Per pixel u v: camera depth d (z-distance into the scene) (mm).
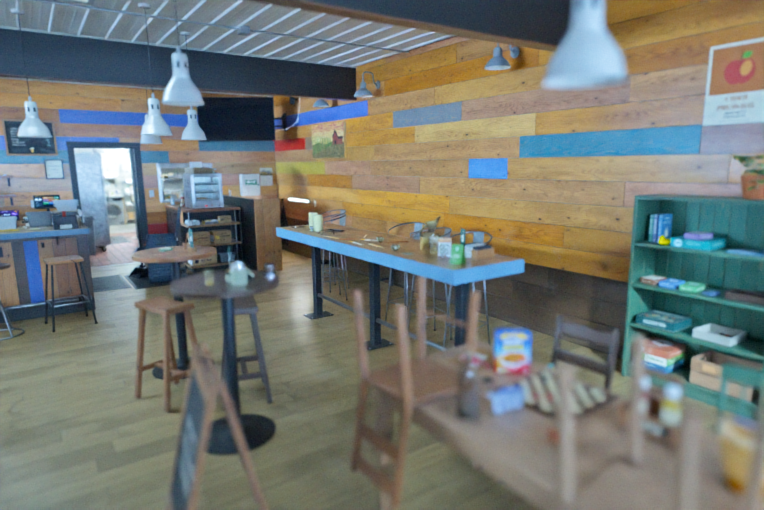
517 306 5694
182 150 9713
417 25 3655
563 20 4411
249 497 2823
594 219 4799
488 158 5833
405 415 2199
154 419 3701
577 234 4966
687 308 4186
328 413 3752
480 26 3907
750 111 3693
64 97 8580
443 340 4895
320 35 5931
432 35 5995
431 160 6626
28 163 8433
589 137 4749
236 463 3143
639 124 4356
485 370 2595
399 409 2452
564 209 5056
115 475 3043
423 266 3805
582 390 2331
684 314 4211
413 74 6736
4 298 6016
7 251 5969
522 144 5391
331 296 7045
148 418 3717
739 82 3729
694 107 3992
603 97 4595
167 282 7958
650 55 4222
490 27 3964
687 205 4099
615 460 1810
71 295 6385
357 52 6865
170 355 4200
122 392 4148
